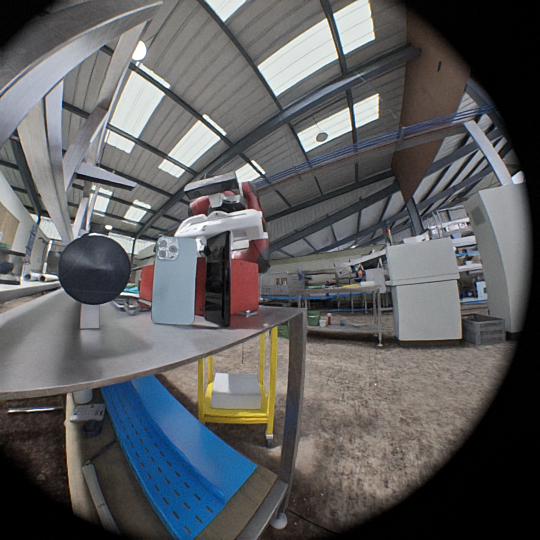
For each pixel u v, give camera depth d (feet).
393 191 17.986
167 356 0.378
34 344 0.255
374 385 2.828
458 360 2.215
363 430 1.668
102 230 0.861
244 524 0.426
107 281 0.439
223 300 0.776
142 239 39.269
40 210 20.658
